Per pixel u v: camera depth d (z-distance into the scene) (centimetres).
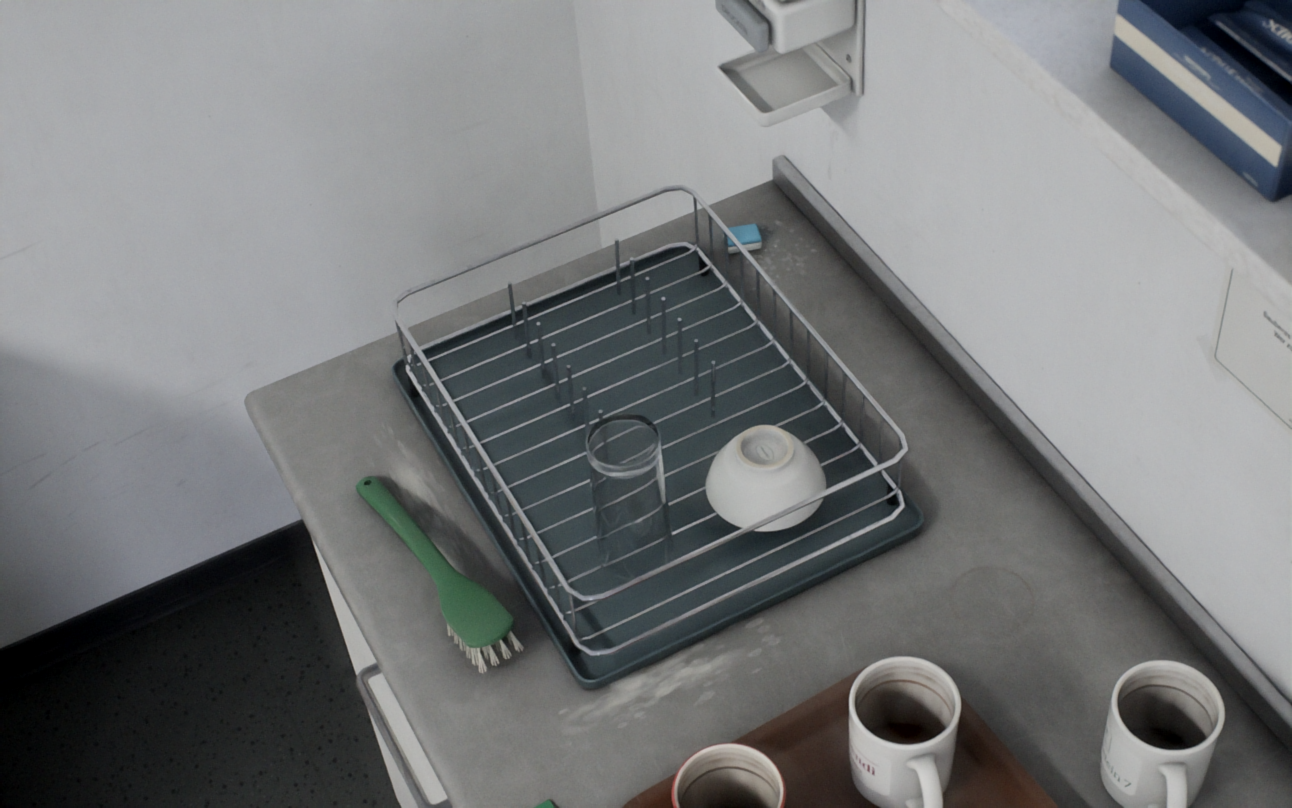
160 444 244.6
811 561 156.8
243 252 230.7
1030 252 151.3
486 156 239.9
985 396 165.6
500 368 174.5
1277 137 86.5
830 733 145.1
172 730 251.4
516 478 165.1
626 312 178.6
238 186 223.8
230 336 238.5
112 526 250.0
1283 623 138.3
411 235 242.4
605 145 241.5
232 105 215.9
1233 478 136.8
